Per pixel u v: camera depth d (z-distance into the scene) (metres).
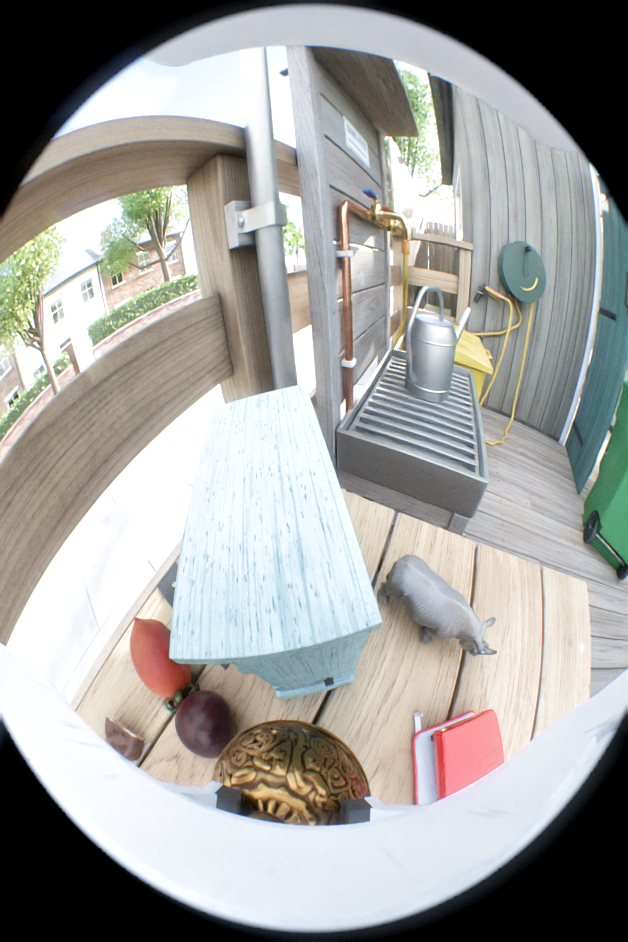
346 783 0.060
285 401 0.172
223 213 0.221
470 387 0.732
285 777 0.058
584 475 0.765
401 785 0.097
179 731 0.103
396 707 0.147
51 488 0.138
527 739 0.074
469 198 0.875
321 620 0.072
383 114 0.297
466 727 0.093
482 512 0.958
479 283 1.119
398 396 0.705
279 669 0.102
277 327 0.319
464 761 0.076
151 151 0.094
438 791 0.072
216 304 0.302
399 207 1.321
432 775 0.091
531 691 0.105
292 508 0.106
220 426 0.160
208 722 0.112
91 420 0.179
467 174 0.775
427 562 0.238
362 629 0.069
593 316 0.547
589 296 0.508
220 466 0.131
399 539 0.263
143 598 0.284
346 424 0.591
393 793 0.093
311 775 0.060
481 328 1.278
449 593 0.158
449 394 0.708
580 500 0.804
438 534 0.259
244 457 0.134
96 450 0.191
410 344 0.575
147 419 0.252
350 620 0.071
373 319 0.714
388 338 0.894
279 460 0.129
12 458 0.084
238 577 0.085
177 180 0.188
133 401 0.227
